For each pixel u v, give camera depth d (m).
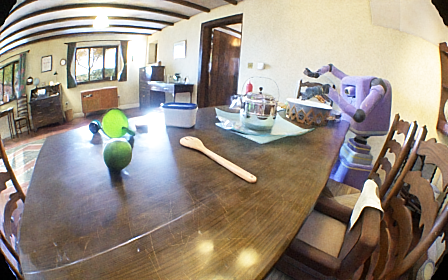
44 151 0.358
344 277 0.258
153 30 3.714
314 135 0.712
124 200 0.260
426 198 0.184
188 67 3.369
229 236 0.219
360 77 0.923
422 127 0.277
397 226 0.896
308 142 0.616
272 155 0.487
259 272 0.164
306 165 0.436
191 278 0.153
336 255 0.349
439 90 0.631
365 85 0.898
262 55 2.185
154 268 0.157
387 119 0.896
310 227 0.468
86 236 0.168
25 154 1.468
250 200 0.298
